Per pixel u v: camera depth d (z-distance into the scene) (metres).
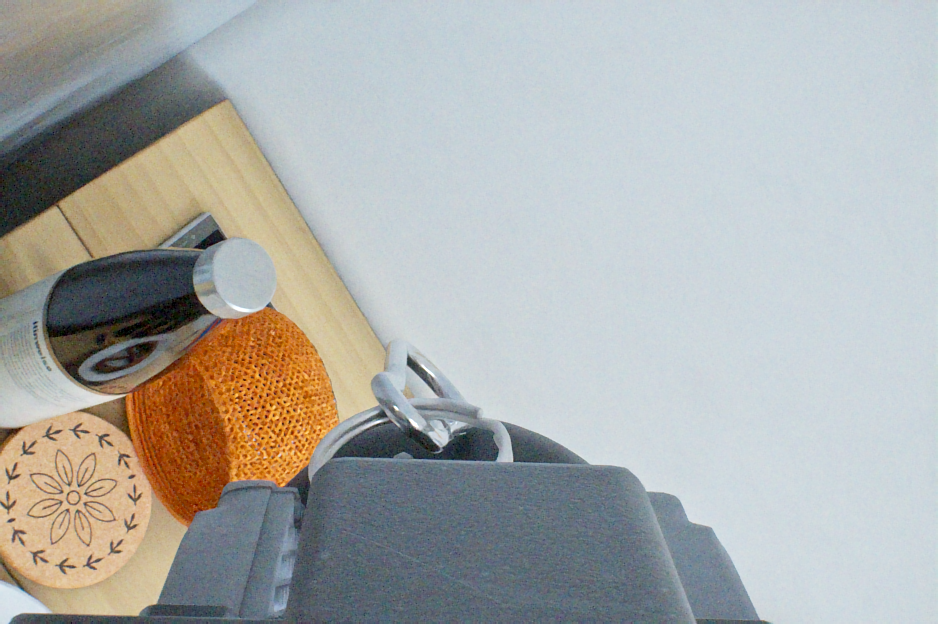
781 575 0.838
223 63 0.890
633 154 0.730
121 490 0.786
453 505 0.119
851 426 0.742
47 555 0.750
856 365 0.718
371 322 0.945
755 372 0.762
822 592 0.825
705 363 0.781
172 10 0.452
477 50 0.756
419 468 0.126
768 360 0.752
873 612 0.809
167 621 0.140
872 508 0.765
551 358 0.856
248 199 0.892
